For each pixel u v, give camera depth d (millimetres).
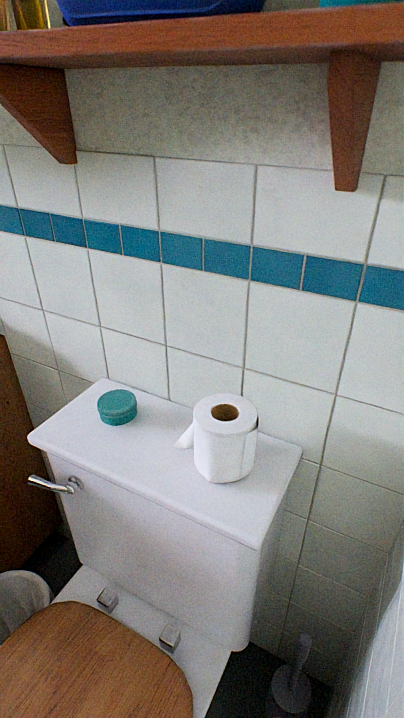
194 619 758
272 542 686
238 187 519
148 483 604
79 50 377
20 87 506
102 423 715
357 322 533
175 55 364
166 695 663
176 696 663
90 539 802
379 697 459
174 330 691
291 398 646
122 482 613
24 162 663
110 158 585
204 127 506
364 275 500
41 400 1016
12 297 860
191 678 723
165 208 583
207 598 691
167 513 614
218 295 614
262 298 581
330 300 535
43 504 1227
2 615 1047
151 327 713
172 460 643
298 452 663
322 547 789
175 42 335
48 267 761
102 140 582
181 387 753
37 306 835
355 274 504
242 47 315
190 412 743
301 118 452
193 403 759
